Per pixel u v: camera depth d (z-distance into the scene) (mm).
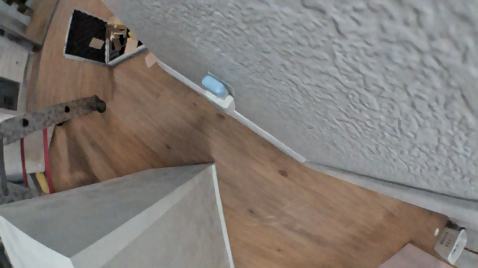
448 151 79
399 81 81
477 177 56
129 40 797
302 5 85
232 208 807
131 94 851
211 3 132
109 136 831
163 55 531
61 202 195
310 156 551
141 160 822
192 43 263
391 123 121
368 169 267
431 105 70
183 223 353
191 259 334
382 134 146
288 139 530
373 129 152
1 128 200
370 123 147
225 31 170
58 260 63
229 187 815
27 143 589
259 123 607
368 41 76
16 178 586
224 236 768
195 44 260
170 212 306
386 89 96
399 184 210
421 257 566
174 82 856
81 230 115
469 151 57
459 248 554
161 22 244
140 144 829
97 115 840
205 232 499
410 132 108
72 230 109
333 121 206
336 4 69
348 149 255
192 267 323
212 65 316
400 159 154
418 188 169
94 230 121
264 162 826
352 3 62
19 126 288
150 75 860
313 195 813
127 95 850
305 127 308
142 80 857
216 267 508
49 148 818
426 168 122
